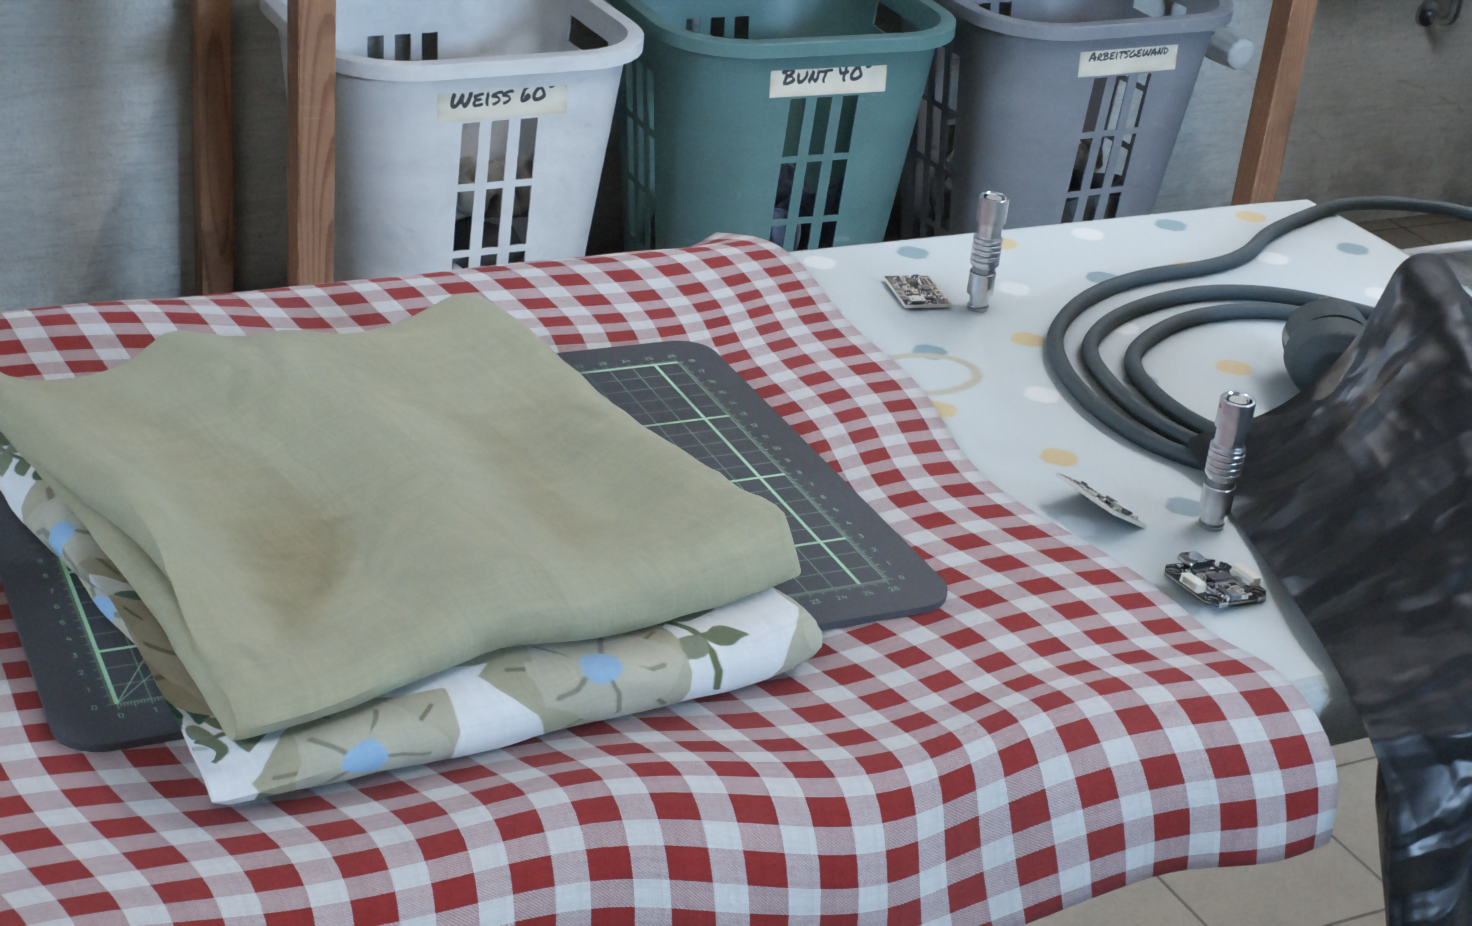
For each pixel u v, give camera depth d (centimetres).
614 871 63.8
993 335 99.2
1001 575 80.4
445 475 76.3
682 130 266.6
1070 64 279.5
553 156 255.0
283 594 70.8
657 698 70.0
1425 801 74.2
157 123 274.1
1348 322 95.0
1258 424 89.0
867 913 67.0
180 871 61.6
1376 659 76.1
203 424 80.6
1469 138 373.2
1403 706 74.9
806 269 103.9
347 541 73.9
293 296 94.9
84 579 72.5
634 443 78.9
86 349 89.4
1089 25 275.9
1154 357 98.6
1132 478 88.2
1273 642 78.1
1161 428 91.4
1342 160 362.9
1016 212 290.2
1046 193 289.4
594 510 76.5
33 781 64.9
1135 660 75.5
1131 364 96.3
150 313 91.7
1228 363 98.8
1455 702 74.7
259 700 64.3
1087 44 279.0
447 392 84.8
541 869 63.1
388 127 244.8
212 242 278.2
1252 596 80.2
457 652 66.9
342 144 248.2
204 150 272.4
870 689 73.1
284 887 61.1
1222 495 84.0
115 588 70.7
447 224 253.6
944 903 68.8
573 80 250.8
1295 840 73.9
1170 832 71.8
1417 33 357.5
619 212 308.4
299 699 64.6
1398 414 83.6
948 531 82.9
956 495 85.4
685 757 67.8
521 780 66.1
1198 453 88.8
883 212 281.0
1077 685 73.3
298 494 76.7
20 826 63.1
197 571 69.5
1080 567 81.3
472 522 72.5
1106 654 76.0
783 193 289.8
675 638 70.9
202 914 59.9
